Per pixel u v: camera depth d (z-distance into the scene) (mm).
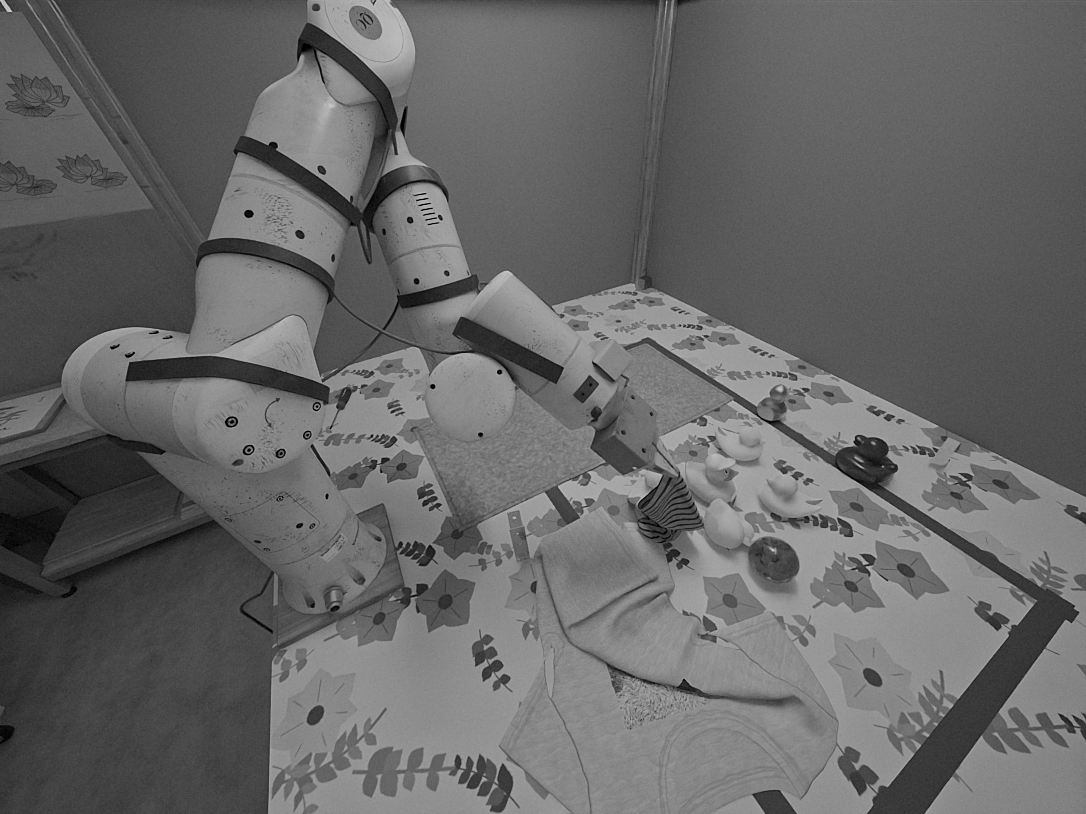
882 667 487
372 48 371
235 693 1107
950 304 725
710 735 443
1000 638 505
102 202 1045
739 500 691
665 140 1156
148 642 1228
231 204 335
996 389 711
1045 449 682
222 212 337
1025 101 572
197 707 1086
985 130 614
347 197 391
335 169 372
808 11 755
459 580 603
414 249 462
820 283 914
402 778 430
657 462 490
